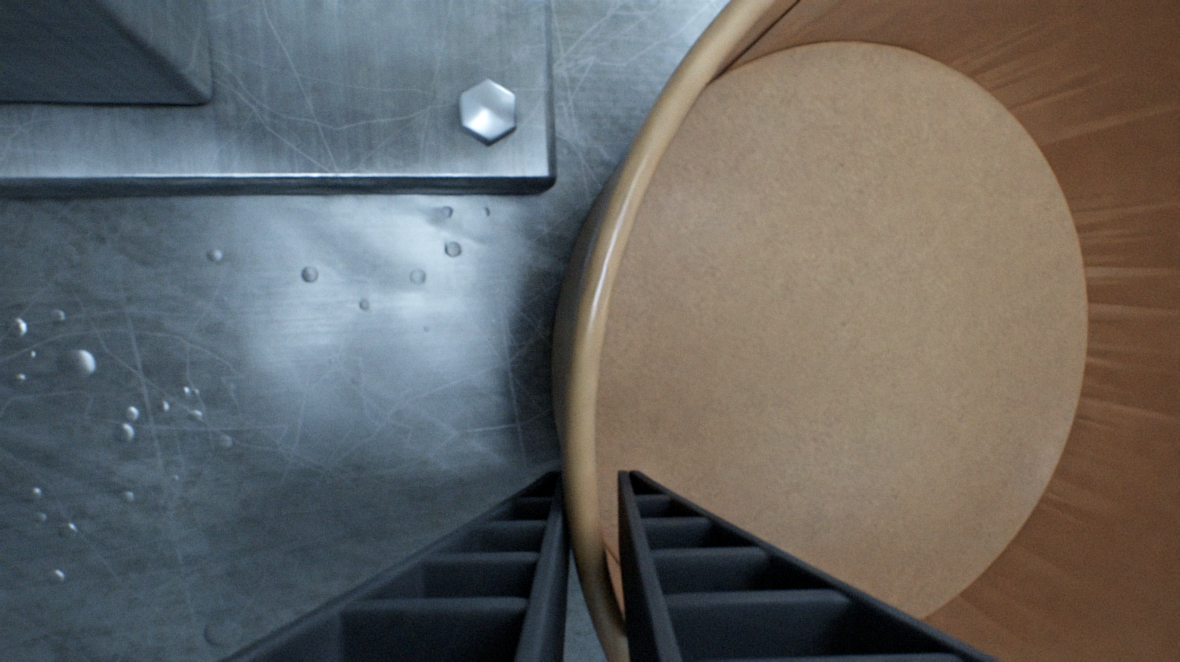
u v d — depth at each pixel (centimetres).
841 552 17.7
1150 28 13.5
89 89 10.4
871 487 17.7
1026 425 19.0
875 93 16.2
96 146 11.5
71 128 11.4
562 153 15.0
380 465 14.8
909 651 5.5
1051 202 18.2
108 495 13.3
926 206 17.1
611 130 15.3
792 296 16.3
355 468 14.6
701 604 6.2
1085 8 13.6
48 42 8.3
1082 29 14.2
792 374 16.6
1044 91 16.3
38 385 12.7
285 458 14.2
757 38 13.4
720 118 15.2
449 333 14.8
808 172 16.0
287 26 12.1
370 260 14.2
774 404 16.5
